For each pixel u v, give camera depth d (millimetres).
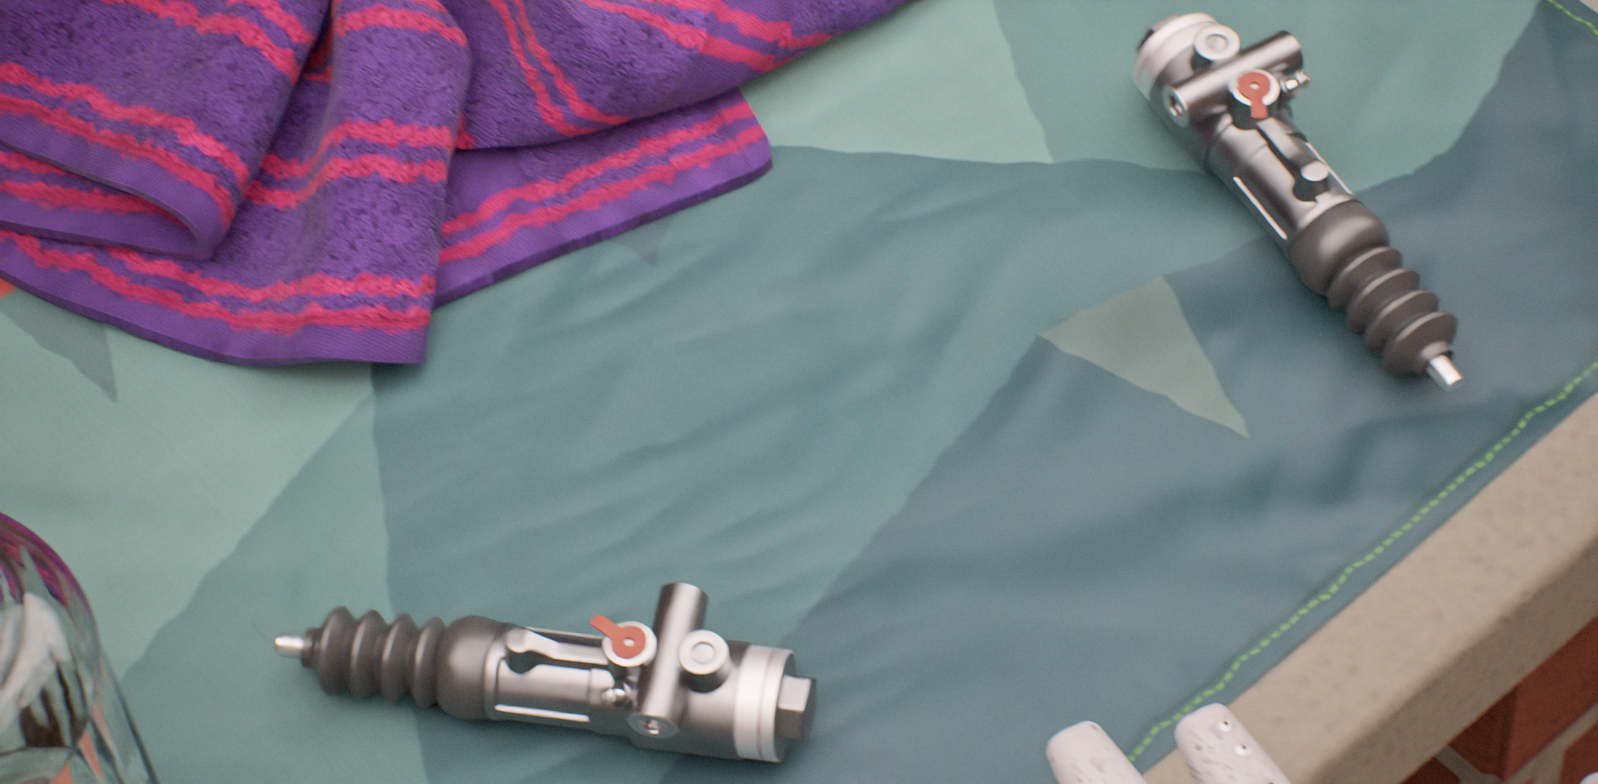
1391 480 876
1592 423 882
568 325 914
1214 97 901
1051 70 947
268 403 907
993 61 950
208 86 913
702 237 925
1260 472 878
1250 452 881
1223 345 898
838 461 887
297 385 910
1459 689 865
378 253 899
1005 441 887
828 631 863
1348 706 845
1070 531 873
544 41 916
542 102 925
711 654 829
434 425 901
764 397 898
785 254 921
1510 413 884
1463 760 1029
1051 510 876
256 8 916
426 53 912
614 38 914
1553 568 866
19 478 900
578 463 891
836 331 908
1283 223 897
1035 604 863
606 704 823
